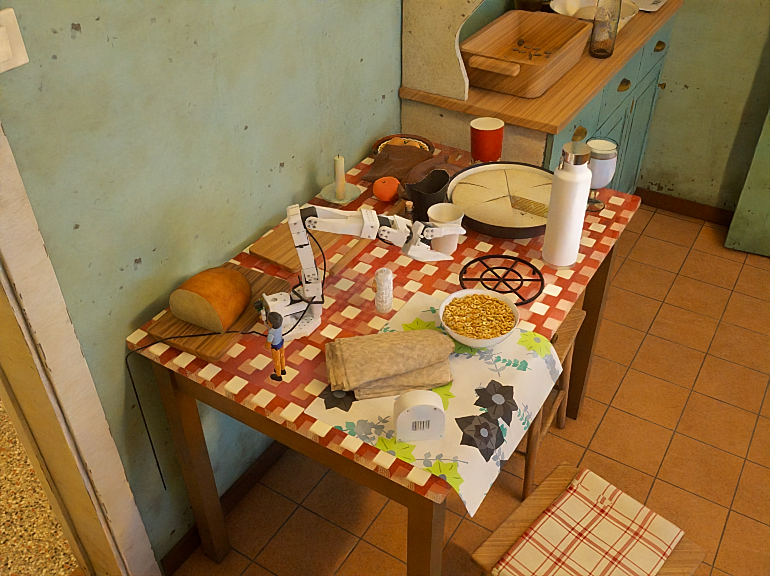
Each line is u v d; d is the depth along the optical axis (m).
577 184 1.458
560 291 1.534
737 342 2.523
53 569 1.890
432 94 2.040
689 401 2.312
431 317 1.473
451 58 1.955
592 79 2.105
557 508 1.472
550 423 2.034
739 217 2.853
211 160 1.520
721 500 2.022
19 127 1.130
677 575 1.363
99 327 1.404
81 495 1.558
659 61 2.738
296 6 1.593
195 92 1.420
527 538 1.419
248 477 2.042
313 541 1.942
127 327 1.468
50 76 1.147
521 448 2.175
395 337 1.350
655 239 3.019
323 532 1.963
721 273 2.831
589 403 2.312
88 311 1.367
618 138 2.580
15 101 1.110
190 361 1.385
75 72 1.182
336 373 1.297
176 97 1.383
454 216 1.649
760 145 2.670
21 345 1.288
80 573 1.874
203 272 1.440
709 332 2.565
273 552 1.918
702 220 3.125
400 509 2.016
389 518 1.994
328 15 1.700
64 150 1.211
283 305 1.404
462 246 1.857
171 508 1.797
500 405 1.283
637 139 2.869
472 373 1.347
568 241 1.541
